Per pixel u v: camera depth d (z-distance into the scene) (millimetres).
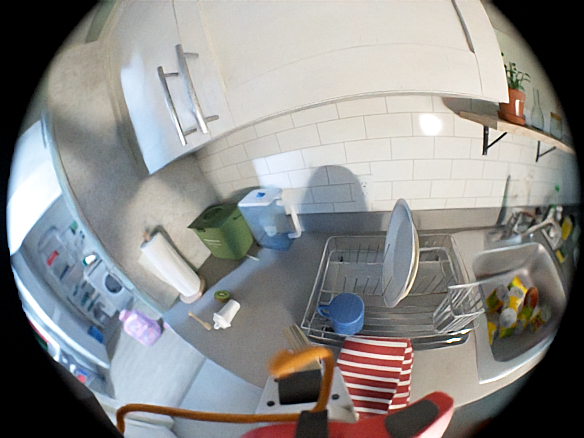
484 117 187
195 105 193
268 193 610
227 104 222
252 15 127
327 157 546
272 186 693
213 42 163
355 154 507
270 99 202
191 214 717
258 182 704
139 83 233
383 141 450
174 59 181
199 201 762
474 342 171
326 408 54
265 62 175
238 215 694
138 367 799
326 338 338
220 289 589
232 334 419
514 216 260
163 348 1081
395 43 111
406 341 255
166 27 131
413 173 467
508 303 189
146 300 702
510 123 128
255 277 606
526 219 269
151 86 234
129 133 354
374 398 181
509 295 217
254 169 671
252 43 159
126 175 422
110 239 359
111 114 310
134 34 130
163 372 832
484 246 355
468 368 129
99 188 320
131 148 390
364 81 153
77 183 233
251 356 351
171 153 327
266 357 344
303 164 590
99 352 647
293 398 73
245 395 733
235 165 689
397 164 473
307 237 722
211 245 699
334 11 106
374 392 193
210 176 778
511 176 271
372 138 458
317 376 89
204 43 159
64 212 998
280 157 602
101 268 1382
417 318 293
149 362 896
